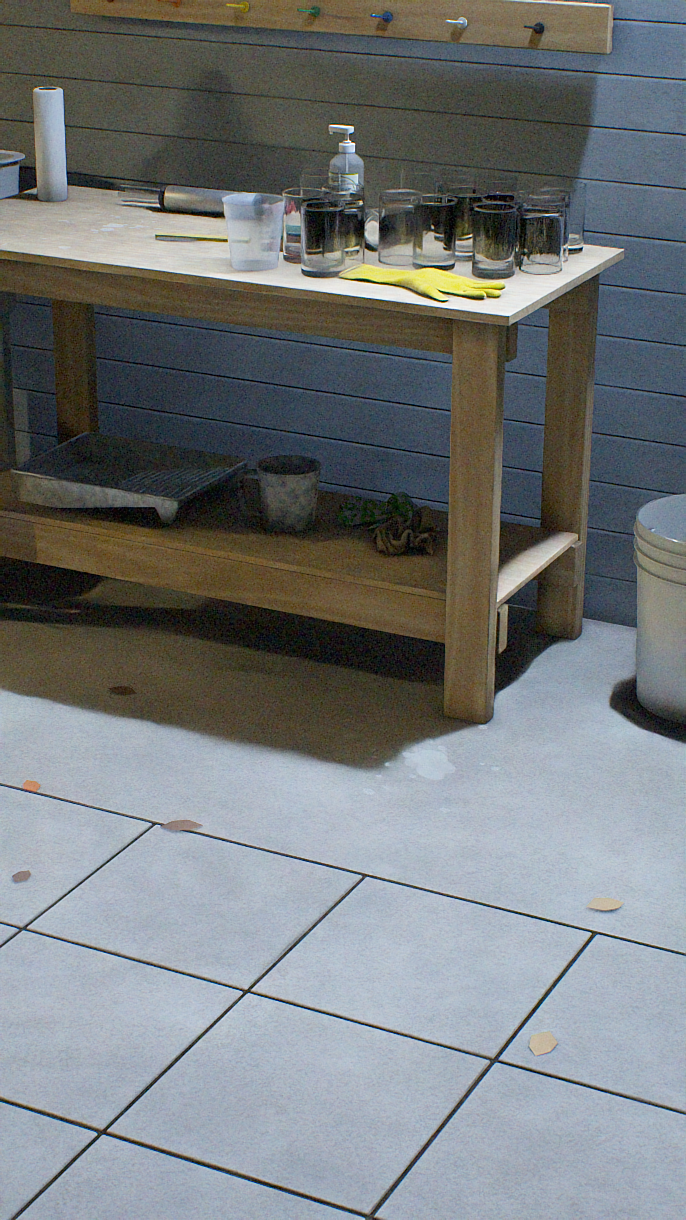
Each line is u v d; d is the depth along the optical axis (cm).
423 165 453.4
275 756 409.5
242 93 466.4
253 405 490.9
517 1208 287.6
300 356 481.4
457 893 363.1
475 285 403.2
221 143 472.6
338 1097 310.1
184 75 471.1
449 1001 333.1
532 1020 328.5
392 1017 329.0
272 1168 295.1
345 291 402.2
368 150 457.8
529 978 339.2
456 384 401.1
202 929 352.0
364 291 402.3
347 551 441.7
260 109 465.8
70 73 483.5
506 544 445.9
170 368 497.5
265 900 360.6
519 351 457.8
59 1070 315.7
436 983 337.7
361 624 432.1
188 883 365.6
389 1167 295.5
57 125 465.2
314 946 347.5
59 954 344.7
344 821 386.0
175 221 454.5
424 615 425.0
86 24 477.6
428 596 423.3
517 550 442.8
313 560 437.0
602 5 422.1
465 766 406.2
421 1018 328.8
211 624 467.3
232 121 469.7
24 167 497.0
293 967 341.7
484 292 397.3
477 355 397.3
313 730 419.8
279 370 485.0
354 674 443.9
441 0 435.9
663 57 423.7
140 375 501.7
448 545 413.0
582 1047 322.0
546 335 453.9
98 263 421.9
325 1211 286.8
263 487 449.4
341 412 481.5
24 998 333.1
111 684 438.7
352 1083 313.3
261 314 418.8
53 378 512.8
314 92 458.9
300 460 456.8
